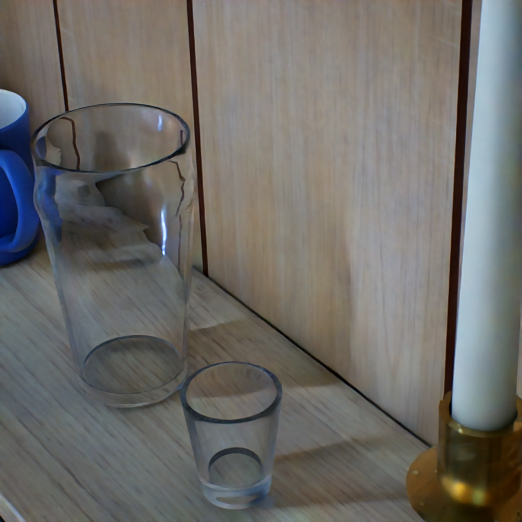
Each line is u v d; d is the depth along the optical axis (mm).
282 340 798
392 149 656
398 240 676
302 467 698
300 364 776
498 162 413
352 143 683
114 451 714
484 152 414
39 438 726
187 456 709
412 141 641
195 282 857
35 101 1012
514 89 402
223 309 829
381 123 657
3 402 755
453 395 468
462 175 621
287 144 735
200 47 780
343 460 701
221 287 854
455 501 477
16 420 740
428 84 617
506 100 403
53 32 945
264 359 782
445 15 592
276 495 680
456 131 611
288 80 714
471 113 598
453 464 471
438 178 633
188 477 694
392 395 726
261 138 755
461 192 626
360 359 742
